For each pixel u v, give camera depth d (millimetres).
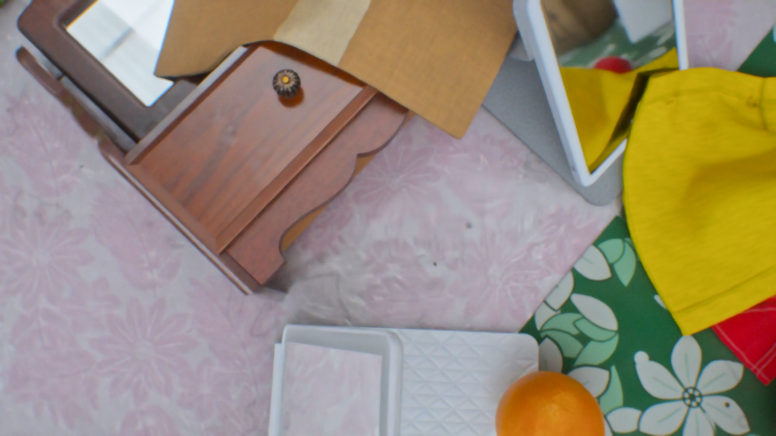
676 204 538
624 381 524
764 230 501
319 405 423
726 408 521
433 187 553
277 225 419
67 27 535
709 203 515
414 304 534
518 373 520
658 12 486
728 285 524
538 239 546
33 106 559
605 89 491
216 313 530
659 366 526
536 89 566
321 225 545
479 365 520
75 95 518
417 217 548
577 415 439
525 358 522
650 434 517
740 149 531
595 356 527
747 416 521
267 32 423
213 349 525
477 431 511
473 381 518
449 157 558
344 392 386
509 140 561
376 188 552
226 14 498
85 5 538
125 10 538
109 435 511
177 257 538
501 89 565
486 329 531
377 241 543
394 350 333
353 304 533
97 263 536
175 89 513
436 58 431
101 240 539
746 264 518
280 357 517
